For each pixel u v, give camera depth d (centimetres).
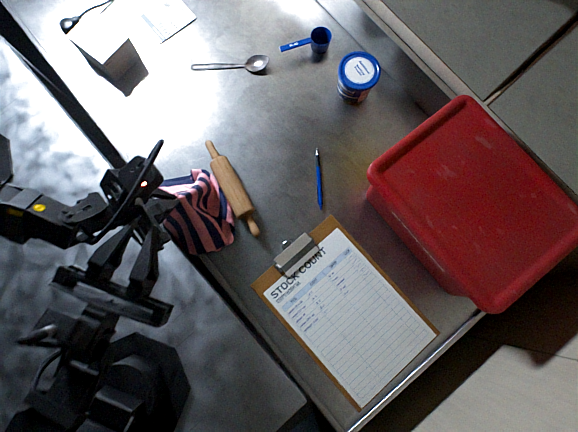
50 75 193.1
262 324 80.7
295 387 76.7
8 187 51.6
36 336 36.7
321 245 83.5
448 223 67.9
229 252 83.6
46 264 81.4
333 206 85.5
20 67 90.3
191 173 85.2
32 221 50.6
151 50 93.0
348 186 86.4
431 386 89.0
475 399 72.5
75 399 47.2
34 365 77.5
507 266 66.4
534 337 76.2
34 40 92.3
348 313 80.7
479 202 68.6
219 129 89.1
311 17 94.7
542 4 24.4
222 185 82.9
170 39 93.6
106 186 63.4
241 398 76.2
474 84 33.2
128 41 86.1
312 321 80.4
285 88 91.0
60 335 39.3
